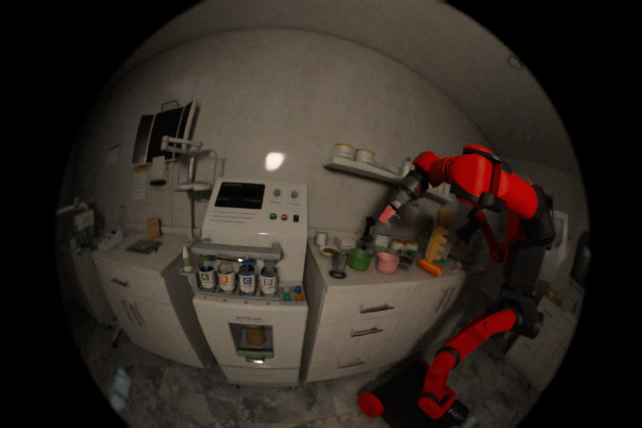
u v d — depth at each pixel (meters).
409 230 1.199
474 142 1.089
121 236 0.469
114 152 0.372
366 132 0.874
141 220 0.669
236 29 0.324
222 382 0.695
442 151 1.037
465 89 0.607
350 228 1.068
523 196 0.151
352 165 0.736
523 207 0.162
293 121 0.764
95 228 0.438
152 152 0.522
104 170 0.362
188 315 0.634
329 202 0.978
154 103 0.406
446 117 0.932
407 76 0.745
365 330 0.713
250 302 0.526
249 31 0.376
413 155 0.995
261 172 0.826
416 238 1.246
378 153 0.938
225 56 0.450
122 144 0.396
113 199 0.504
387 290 0.648
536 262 0.201
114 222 0.558
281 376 0.703
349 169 0.832
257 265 0.641
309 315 0.786
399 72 0.726
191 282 0.498
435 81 0.733
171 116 0.485
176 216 0.759
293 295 0.601
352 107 0.797
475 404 0.425
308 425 0.554
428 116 0.904
